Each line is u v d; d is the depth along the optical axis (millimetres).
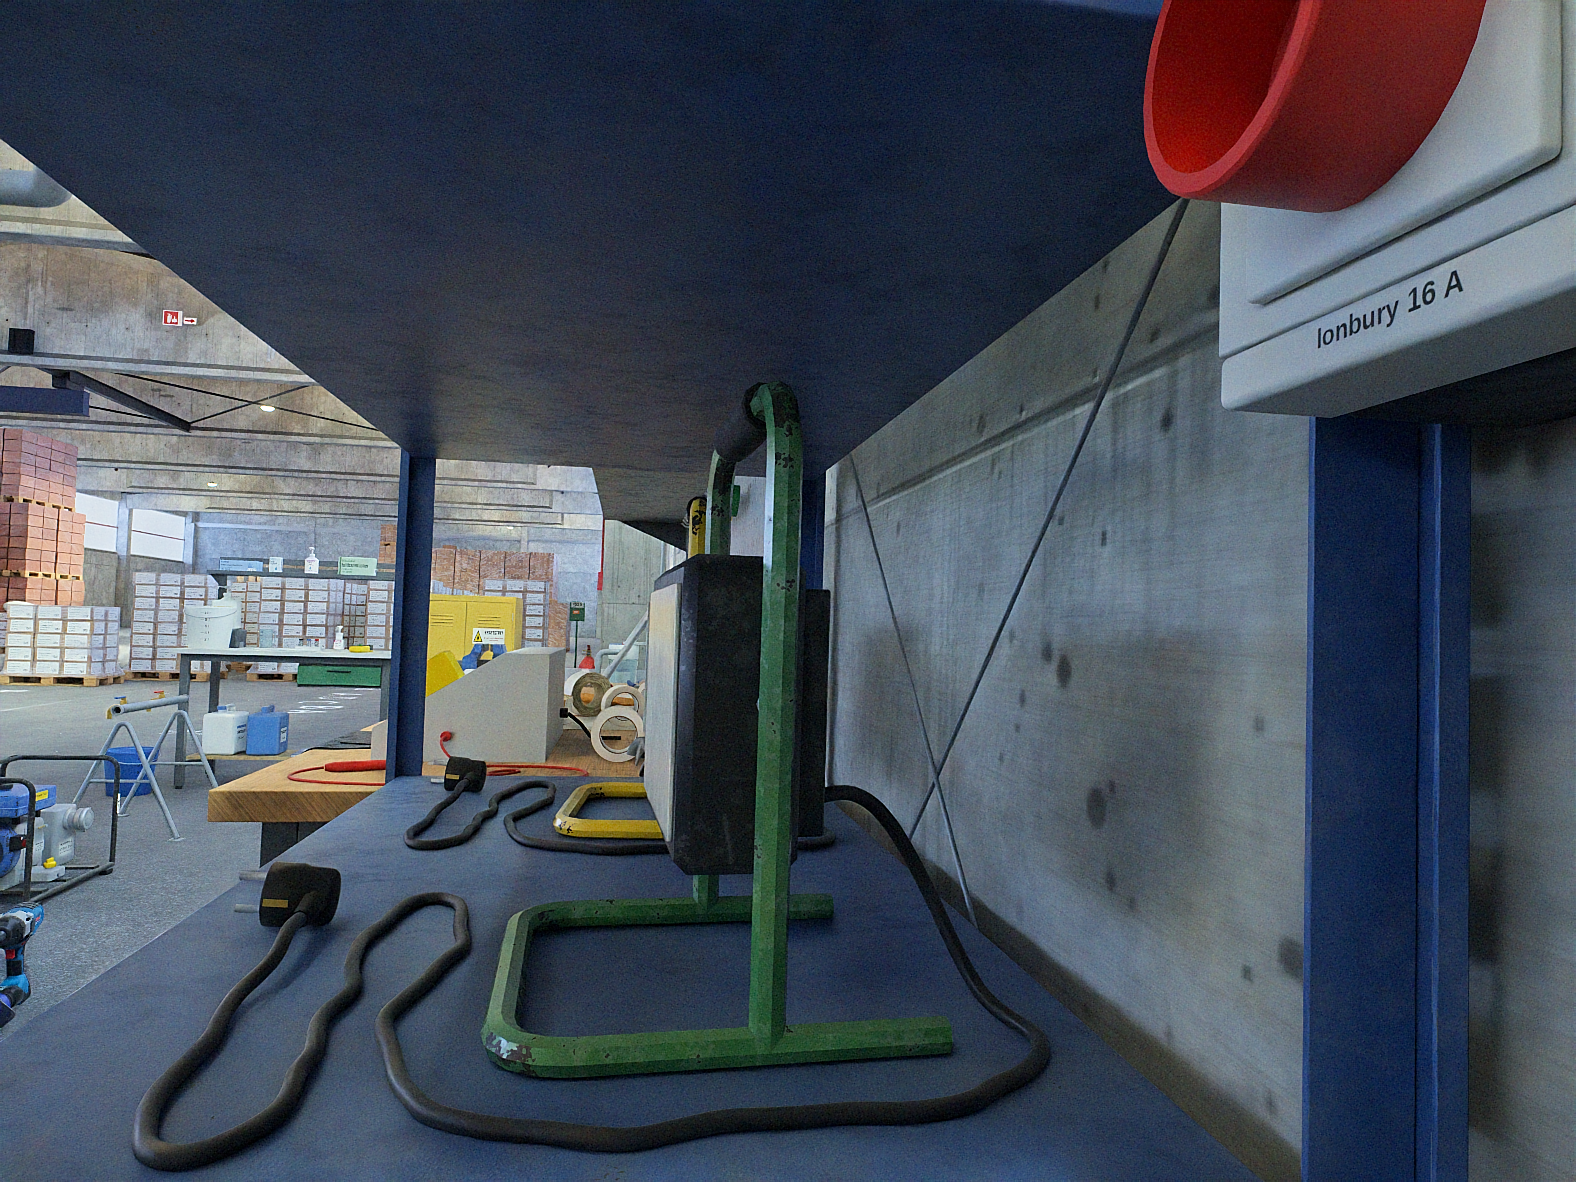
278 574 6378
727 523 616
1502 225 185
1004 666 674
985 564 718
